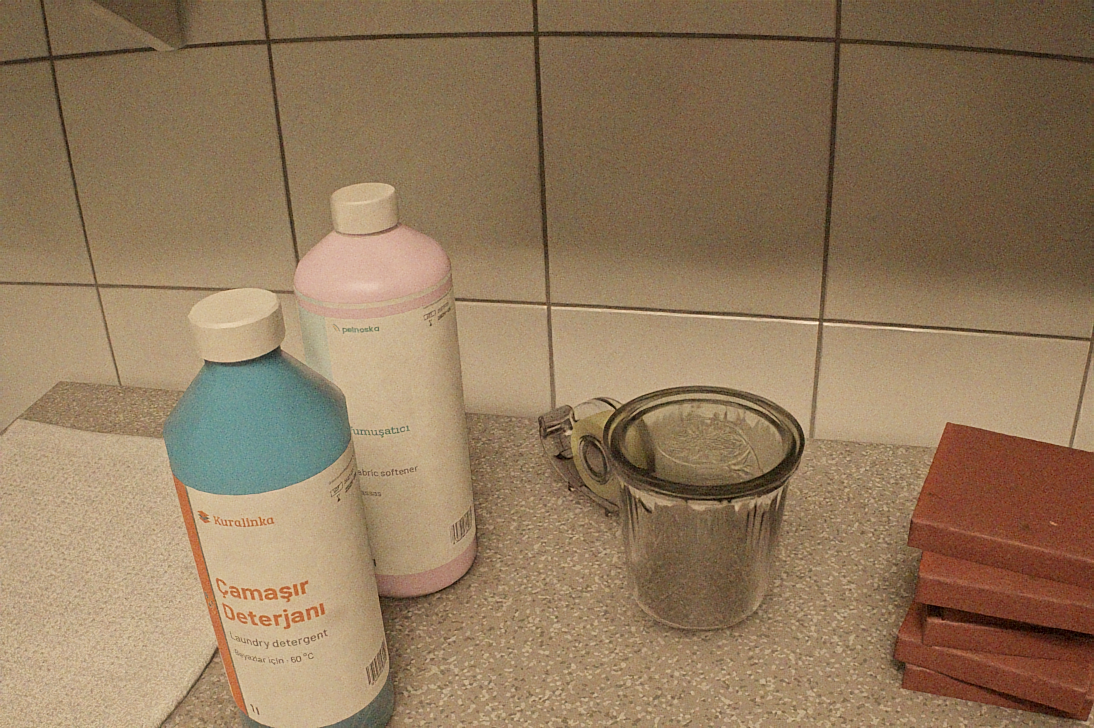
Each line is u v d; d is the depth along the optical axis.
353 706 0.517
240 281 0.844
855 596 0.627
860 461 0.757
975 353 0.740
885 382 0.766
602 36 0.691
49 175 0.834
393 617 0.629
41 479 0.769
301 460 0.446
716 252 0.747
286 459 0.441
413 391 0.577
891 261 0.722
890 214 0.706
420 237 0.578
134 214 0.834
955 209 0.693
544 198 0.758
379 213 0.553
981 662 0.523
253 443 0.438
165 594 0.647
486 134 0.741
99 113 0.796
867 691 0.557
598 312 0.790
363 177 0.777
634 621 0.619
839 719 0.541
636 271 0.767
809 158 0.700
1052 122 0.649
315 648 0.489
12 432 0.832
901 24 0.643
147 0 0.700
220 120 0.778
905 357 0.753
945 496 0.533
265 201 0.804
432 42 0.716
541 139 0.737
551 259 0.777
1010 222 0.688
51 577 0.663
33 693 0.567
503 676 0.582
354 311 0.548
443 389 0.592
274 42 0.741
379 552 0.623
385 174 0.772
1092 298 0.699
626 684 0.573
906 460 0.755
